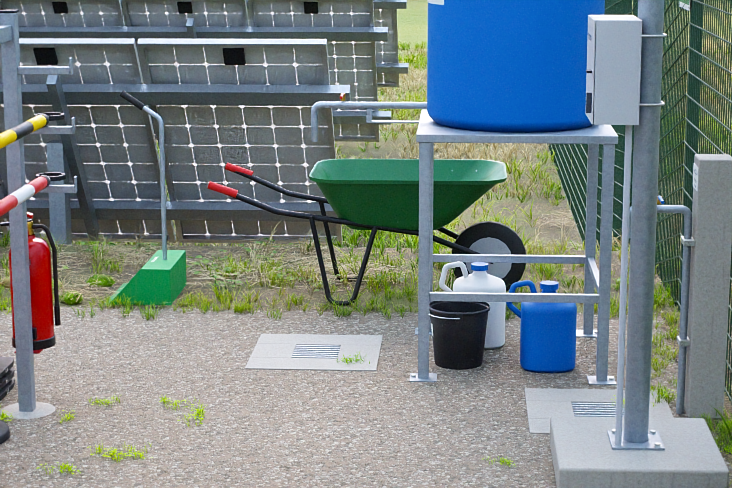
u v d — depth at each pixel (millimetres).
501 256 6419
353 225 6909
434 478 4833
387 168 7326
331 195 6849
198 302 6958
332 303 6949
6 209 4792
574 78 5681
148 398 5629
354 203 6847
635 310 4745
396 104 5984
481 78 5655
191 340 6390
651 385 5775
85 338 6420
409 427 5311
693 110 6438
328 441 5172
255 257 7655
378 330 6541
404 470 4902
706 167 5215
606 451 4776
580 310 6867
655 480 4625
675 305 6923
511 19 5580
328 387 5759
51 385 5783
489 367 6008
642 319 4745
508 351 6226
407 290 7110
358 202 6843
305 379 5857
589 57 4650
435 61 5811
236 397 5641
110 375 5908
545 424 5324
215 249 8114
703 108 6127
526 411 5479
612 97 4529
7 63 5217
